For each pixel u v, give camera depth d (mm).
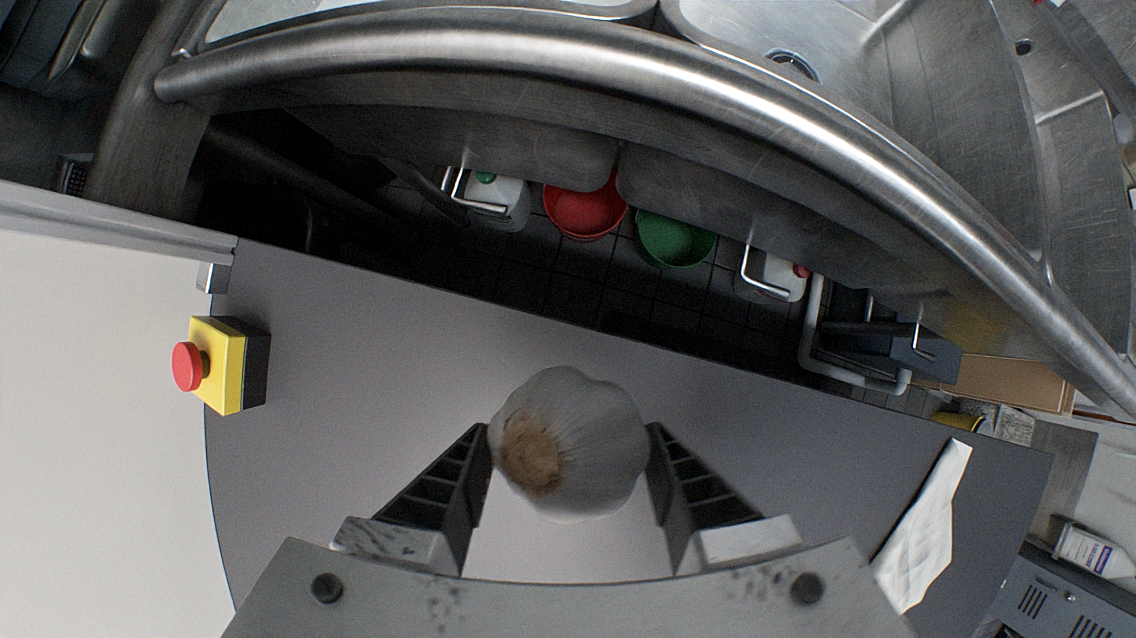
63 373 96
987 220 128
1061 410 340
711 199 337
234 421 254
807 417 230
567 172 384
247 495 255
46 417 81
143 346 173
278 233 749
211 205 539
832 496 229
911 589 202
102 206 102
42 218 65
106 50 111
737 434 233
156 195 207
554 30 128
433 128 330
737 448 233
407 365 243
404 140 376
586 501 90
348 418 247
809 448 230
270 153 403
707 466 91
